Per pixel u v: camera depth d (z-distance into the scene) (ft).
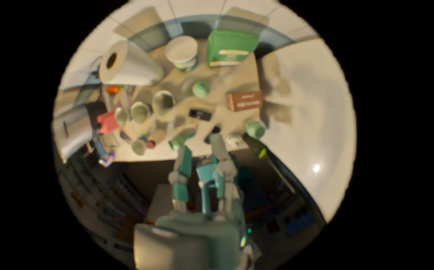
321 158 0.377
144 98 1.072
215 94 1.116
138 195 6.563
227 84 1.063
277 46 0.651
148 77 0.687
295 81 0.612
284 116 1.010
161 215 3.598
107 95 0.937
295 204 3.557
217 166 0.214
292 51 0.397
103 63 0.238
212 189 6.531
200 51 0.861
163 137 1.217
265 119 1.536
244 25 0.430
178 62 0.615
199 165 1.936
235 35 0.367
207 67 0.964
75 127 0.335
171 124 1.256
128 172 5.692
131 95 1.026
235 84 1.063
